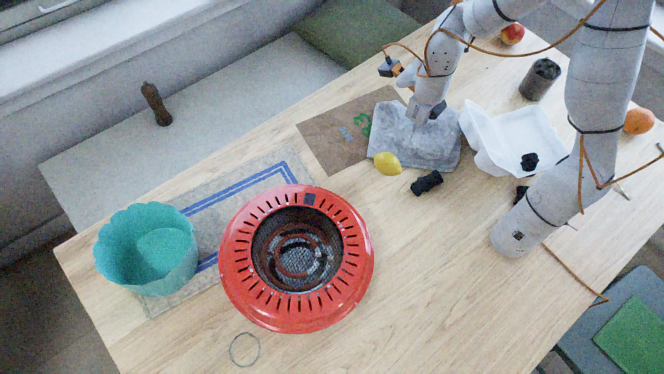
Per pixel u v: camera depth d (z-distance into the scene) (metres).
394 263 0.993
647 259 1.843
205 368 0.868
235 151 1.122
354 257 0.891
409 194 1.083
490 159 1.004
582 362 1.197
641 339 1.229
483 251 1.018
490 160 1.006
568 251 1.028
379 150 1.129
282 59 1.693
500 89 1.269
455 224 1.048
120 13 1.359
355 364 0.884
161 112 1.456
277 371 0.871
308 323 0.830
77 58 1.260
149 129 1.502
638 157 1.171
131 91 1.506
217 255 0.978
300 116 1.188
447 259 1.004
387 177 1.105
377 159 1.026
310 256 0.959
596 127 0.682
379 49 1.602
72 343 1.580
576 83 0.647
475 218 1.059
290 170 1.097
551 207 0.792
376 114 1.182
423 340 0.913
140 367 0.864
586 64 0.623
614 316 1.257
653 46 1.412
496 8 0.666
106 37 1.306
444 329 0.926
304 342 0.900
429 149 1.095
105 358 1.560
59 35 1.300
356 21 1.634
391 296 0.955
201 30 1.518
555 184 0.757
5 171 1.408
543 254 1.021
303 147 1.138
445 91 0.918
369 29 1.619
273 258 0.877
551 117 1.226
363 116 1.196
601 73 0.614
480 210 1.070
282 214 0.949
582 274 1.001
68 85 1.319
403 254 1.005
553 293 0.976
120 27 1.329
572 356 1.203
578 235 1.049
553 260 1.015
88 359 1.556
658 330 1.243
